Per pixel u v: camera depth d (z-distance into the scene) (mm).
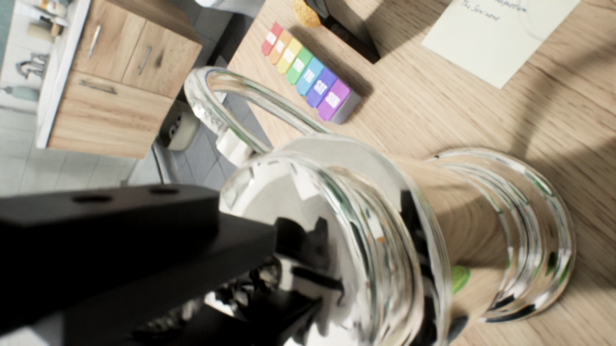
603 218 198
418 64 295
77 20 1280
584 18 216
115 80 1551
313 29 396
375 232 77
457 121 265
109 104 1628
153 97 1722
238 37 1964
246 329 66
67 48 1337
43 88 1683
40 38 1558
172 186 61
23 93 1692
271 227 63
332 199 67
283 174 76
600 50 208
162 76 1656
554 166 218
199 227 53
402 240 75
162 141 2226
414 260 72
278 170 78
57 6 1390
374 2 337
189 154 2232
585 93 211
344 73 354
